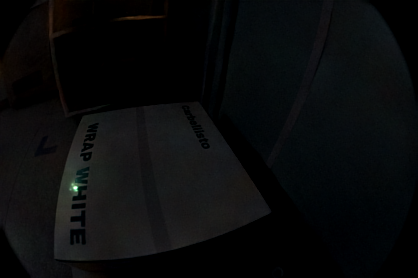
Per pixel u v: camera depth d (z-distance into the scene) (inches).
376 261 3.80
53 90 34.08
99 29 37.41
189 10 27.36
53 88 33.72
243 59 16.18
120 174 10.08
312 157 10.47
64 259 4.78
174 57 43.47
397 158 3.98
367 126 5.97
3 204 9.35
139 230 7.51
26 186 14.11
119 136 12.94
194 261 10.26
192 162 11.88
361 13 3.74
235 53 17.24
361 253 5.38
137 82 27.74
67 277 8.35
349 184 7.44
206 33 22.77
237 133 20.16
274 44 11.65
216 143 13.84
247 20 13.71
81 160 10.25
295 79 10.73
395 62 3.02
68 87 41.96
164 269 9.42
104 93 26.26
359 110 6.35
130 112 15.95
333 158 8.69
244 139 18.94
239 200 9.85
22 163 16.66
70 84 43.76
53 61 14.74
